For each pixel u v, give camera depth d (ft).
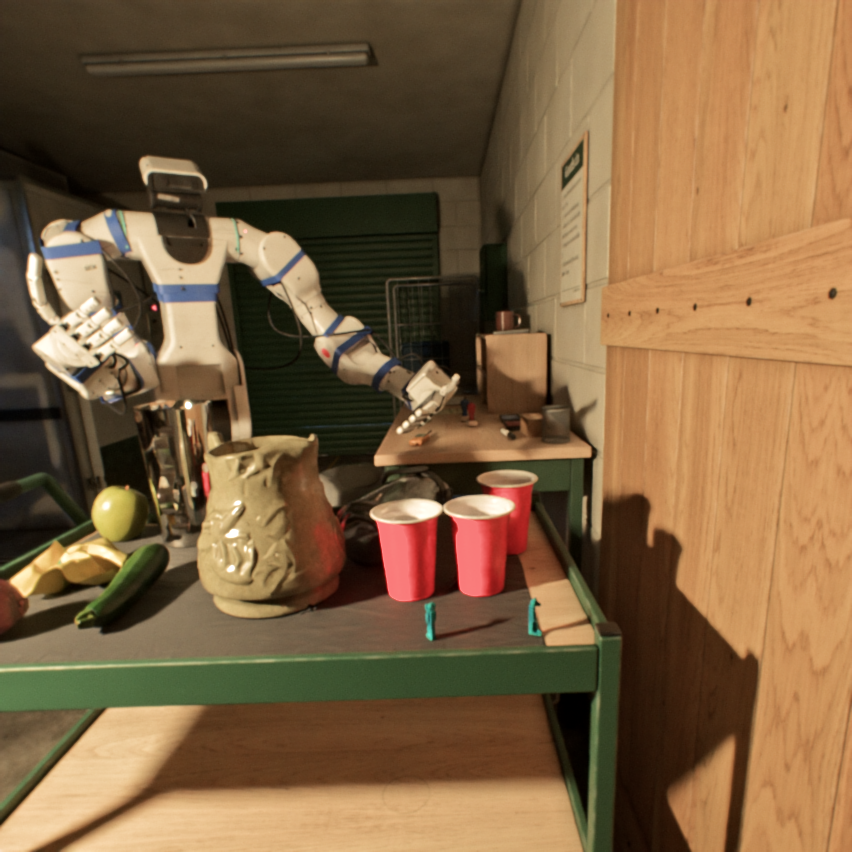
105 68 9.502
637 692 3.588
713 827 2.566
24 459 12.653
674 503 2.896
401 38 9.318
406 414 7.511
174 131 12.982
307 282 4.707
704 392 2.495
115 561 2.779
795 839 1.936
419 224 17.503
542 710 3.376
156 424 2.933
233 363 4.655
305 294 4.759
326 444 19.660
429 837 2.553
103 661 1.941
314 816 2.691
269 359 19.033
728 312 2.152
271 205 17.359
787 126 1.828
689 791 2.821
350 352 4.951
